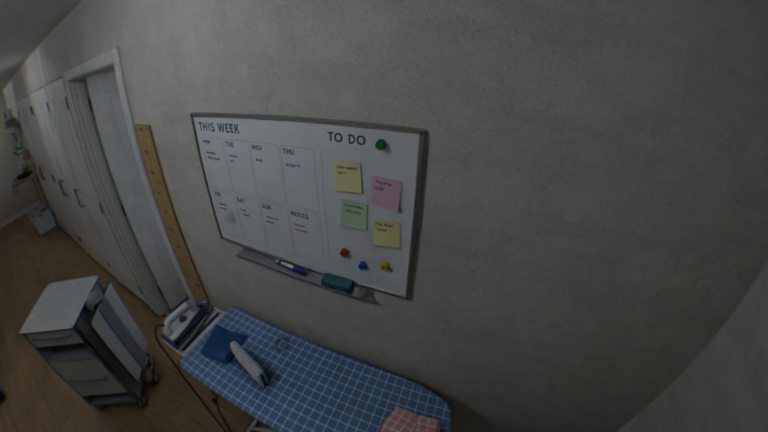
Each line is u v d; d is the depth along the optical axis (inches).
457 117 22.83
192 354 39.84
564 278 25.52
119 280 92.72
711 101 13.91
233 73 28.47
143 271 75.65
